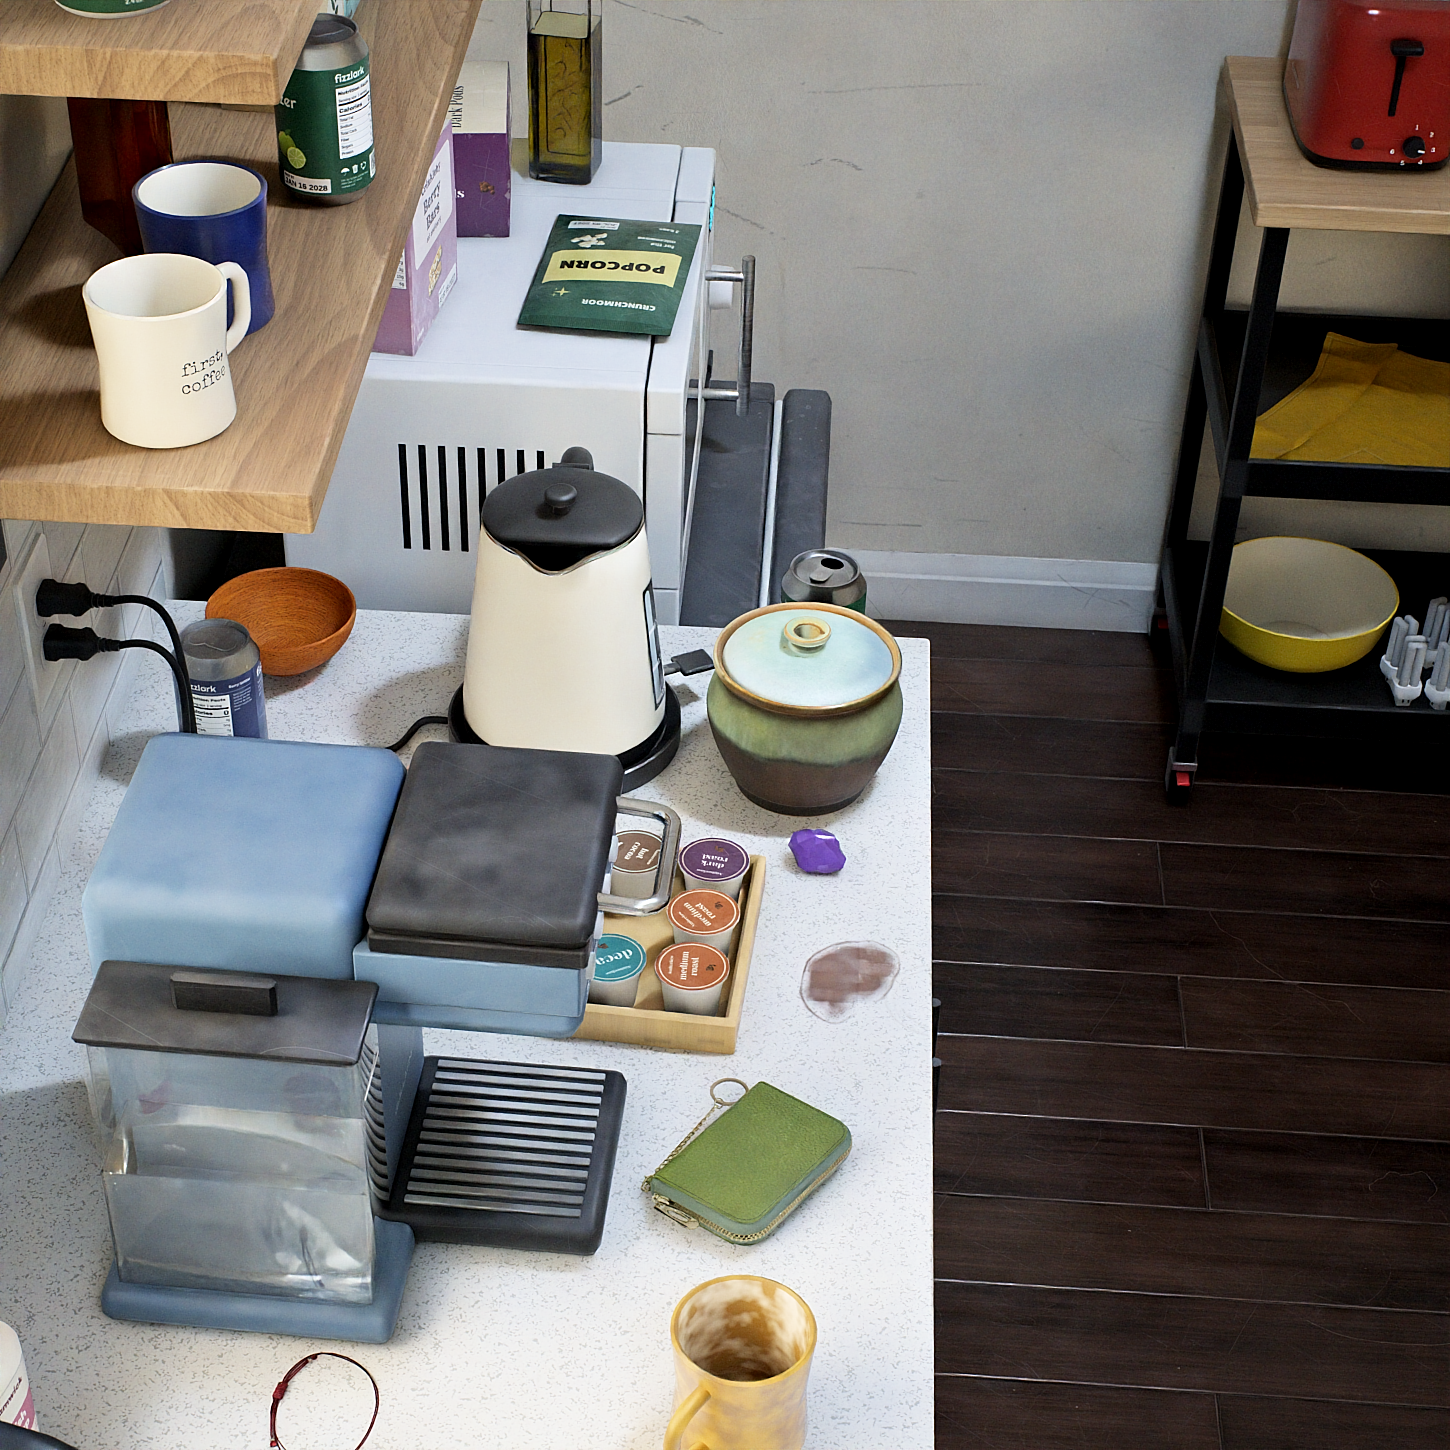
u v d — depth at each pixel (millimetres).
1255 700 3415
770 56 3346
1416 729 3415
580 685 2039
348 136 1867
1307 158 3055
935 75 3345
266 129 1999
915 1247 1740
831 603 2117
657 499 2241
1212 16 3271
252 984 1530
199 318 1600
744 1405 1550
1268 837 3479
